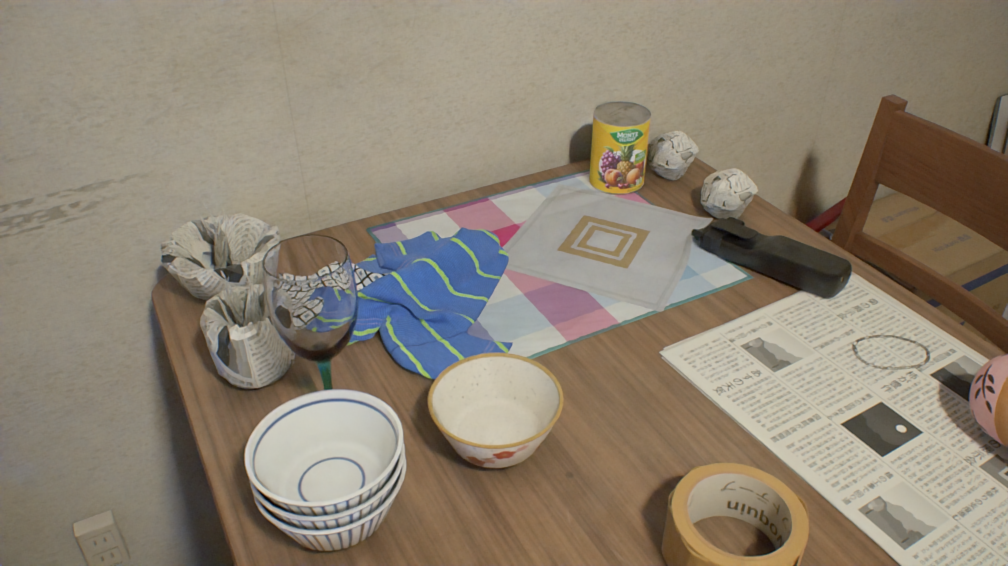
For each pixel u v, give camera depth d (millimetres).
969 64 1617
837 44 1400
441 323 898
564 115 1196
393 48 1015
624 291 954
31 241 922
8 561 1125
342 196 1086
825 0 1333
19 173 879
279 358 800
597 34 1151
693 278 977
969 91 1664
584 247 1028
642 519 699
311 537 623
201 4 883
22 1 799
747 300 944
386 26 996
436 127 1101
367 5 971
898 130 1189
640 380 836
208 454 757
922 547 674
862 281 971
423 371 839
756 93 1366
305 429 691
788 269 950
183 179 972
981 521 694
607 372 846
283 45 948
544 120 1183
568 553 672
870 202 1274
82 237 949
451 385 763
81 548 1141
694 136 1348
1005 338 1117
